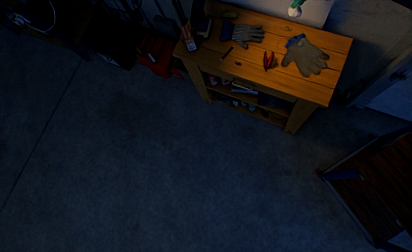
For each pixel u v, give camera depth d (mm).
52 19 2557
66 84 2636
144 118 2414
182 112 2365
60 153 2476
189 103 2373
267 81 1362
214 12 1504
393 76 1539
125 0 2190
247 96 1825
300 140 2142
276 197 2076
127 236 2201
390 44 1407
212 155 2234
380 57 1538
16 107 2675
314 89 1312
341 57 1325
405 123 2040
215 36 1469
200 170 2222
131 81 2521
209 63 1438
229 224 2089
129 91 2501
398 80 1585
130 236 2197
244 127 2242
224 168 2193
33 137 2564
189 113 2352
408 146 1241
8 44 2876
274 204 2067
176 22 2181
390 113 2012
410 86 1593
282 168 2117
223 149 2230
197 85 1941
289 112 1752
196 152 2262
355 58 1644
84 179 2378
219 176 2185
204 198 2166
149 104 2436
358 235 1925
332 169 1904
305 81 1329
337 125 2120
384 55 1508
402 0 794
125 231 2213
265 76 1369
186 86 2415
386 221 1776
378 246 1715
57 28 2325
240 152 2200
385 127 2057
